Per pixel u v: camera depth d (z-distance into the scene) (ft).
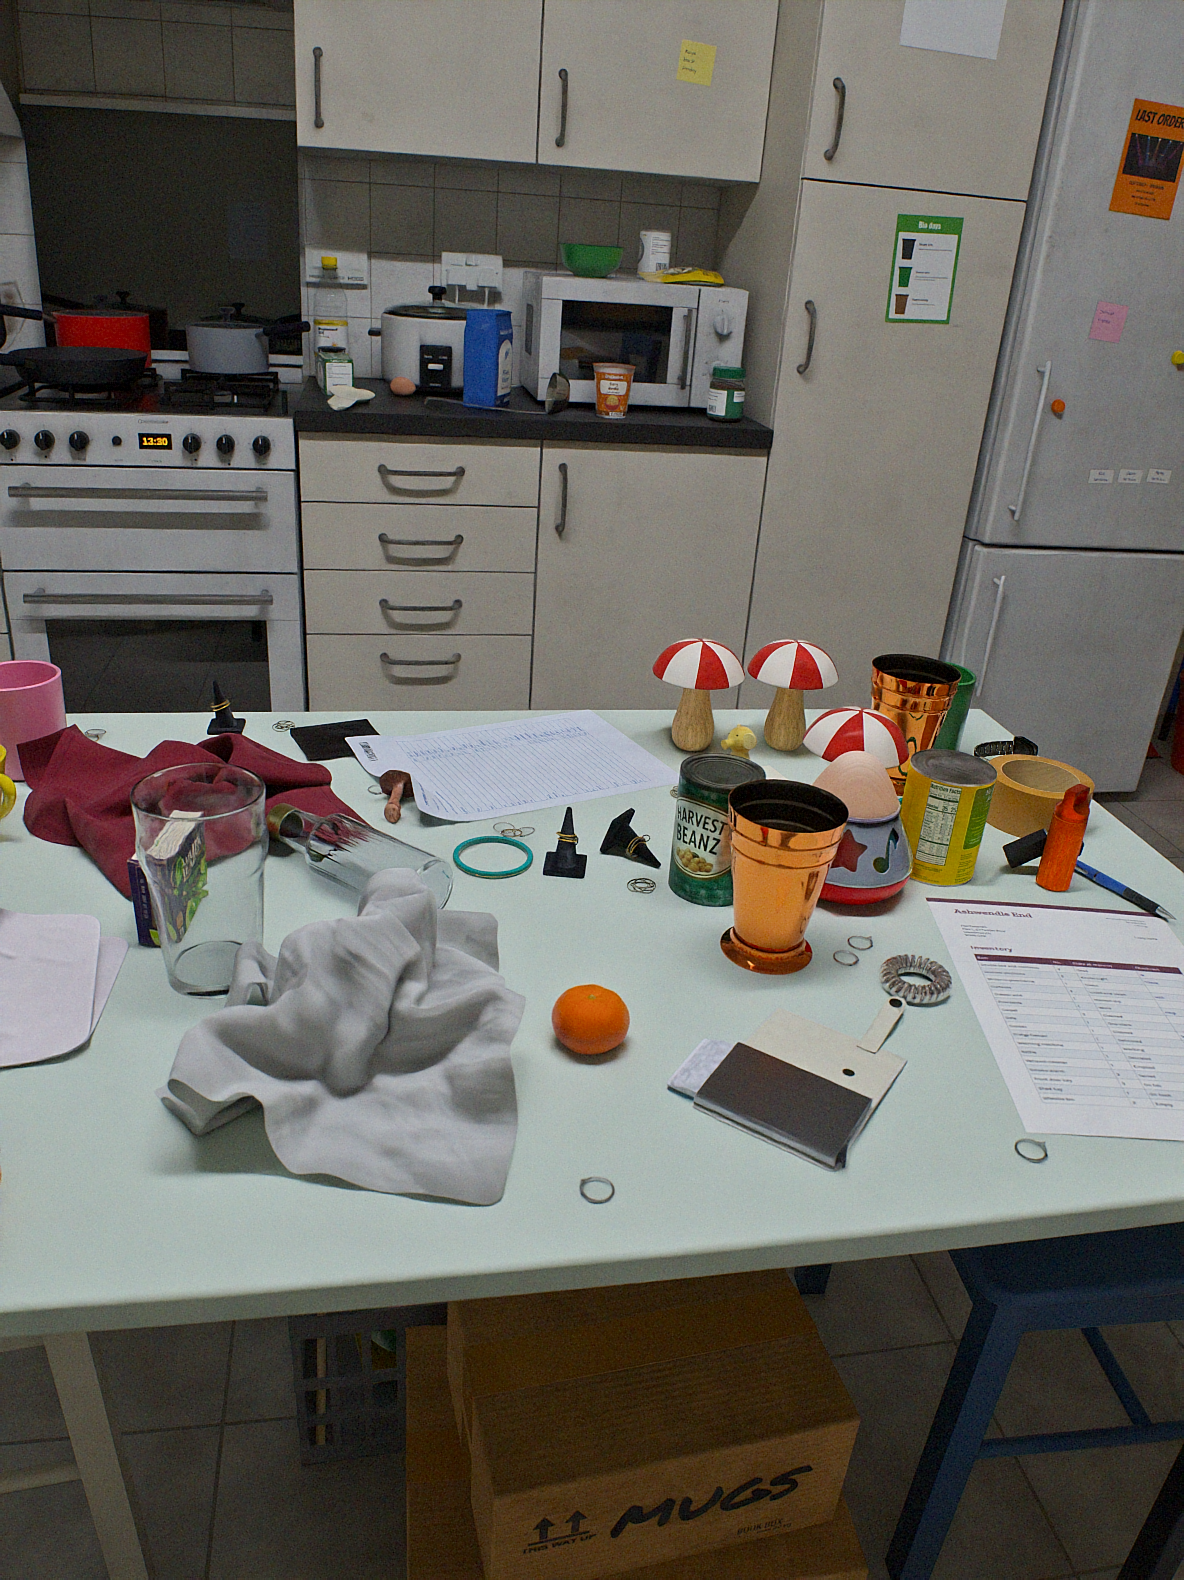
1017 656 9.047
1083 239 7.698
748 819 2.952
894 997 2.768
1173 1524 3.176
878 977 2.907
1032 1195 2.246
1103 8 7.071
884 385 8.108
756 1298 3.295
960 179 7.577
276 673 8.213
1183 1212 2.285
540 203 8.944
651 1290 3.300
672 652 3.970
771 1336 3.180
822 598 8.748
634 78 7.774
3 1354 4.448
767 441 8.074
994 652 8.994
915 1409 4.515
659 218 9.144
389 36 7.413
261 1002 2.646
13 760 3.521
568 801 3.694
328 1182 2.161
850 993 2.836
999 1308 3.265
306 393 8.215
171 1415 4.277
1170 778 10.535
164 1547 3.830
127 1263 1.955
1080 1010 2.822
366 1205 2.116
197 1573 3.762
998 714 9.252
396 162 8.640
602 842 3.377
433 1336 3.636
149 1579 3.619
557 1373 3.030
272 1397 4.381
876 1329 4.856
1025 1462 4.327
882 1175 2.274
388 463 7.750
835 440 8.223
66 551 7.587
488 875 3.215
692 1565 3.031
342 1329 3.862
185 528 7.661
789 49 7.580
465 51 7.528
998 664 9.048
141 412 7.333
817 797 2.920
